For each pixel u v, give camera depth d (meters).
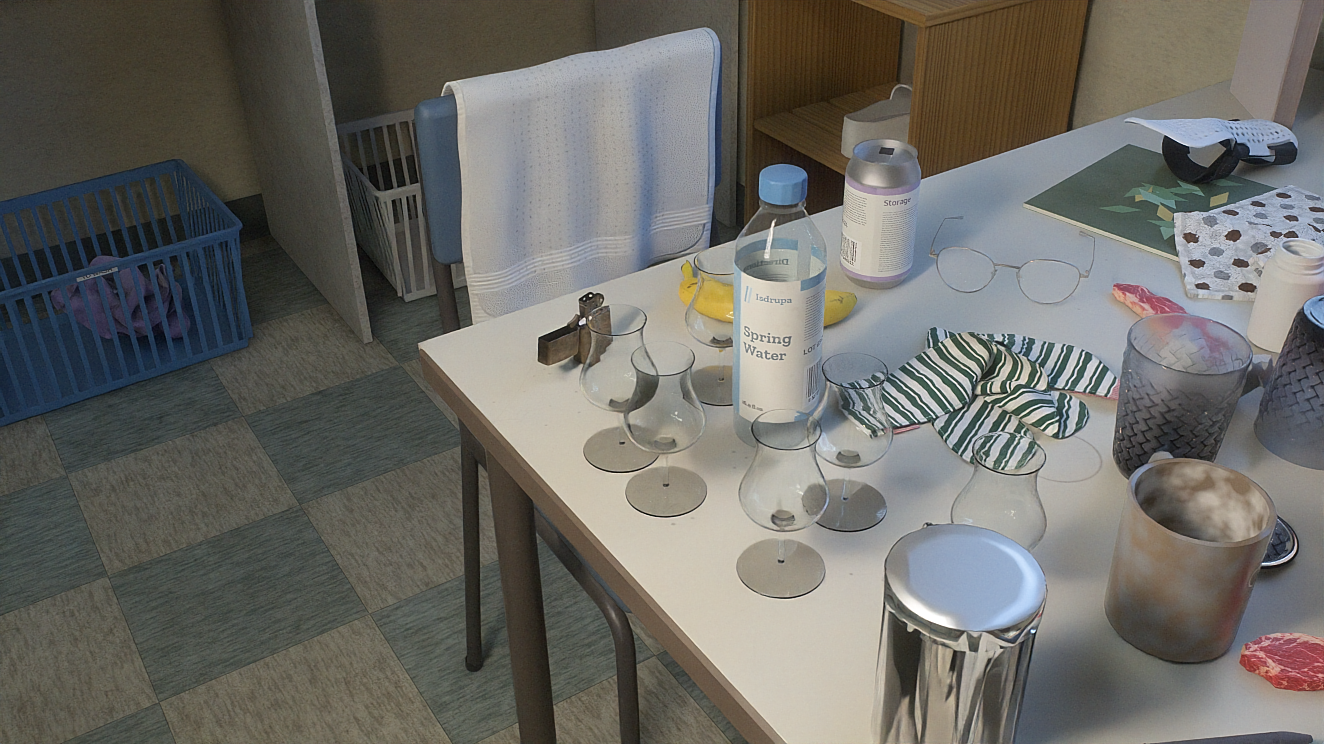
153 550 1.992
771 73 2.089
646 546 0.854
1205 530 0.784
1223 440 0.940
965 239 1.216
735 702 0.745
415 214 2.974
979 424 0.959
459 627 1.837
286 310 2.611
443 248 1.391
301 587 1.914
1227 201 1.262
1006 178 1.328
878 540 0.855
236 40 2.600
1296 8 1.347
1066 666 0.756
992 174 1.337
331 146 2.268
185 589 1.916
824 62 2.141
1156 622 0.745
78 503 2.094
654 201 1.509
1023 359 0.987
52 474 2.162
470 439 1.487
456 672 1.764
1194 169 1.319
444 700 1.721
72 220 2.523
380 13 2.809
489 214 1.380
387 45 2.852
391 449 2.202
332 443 2.220
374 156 2.801
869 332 1.078
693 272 1.172
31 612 1.881
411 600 1.886
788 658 0.766
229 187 2.803
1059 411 0.970
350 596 1.896
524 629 1.224
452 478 2.130
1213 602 0.725
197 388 2.375
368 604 1.881
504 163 1.364
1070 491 0.894
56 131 2.553
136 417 2.299
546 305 1.127
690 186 1.523
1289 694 0.735
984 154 1.877
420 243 2.843
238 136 2.762
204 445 2.223
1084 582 0.816
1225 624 0.739
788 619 0.794
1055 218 1.248
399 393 2.347
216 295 2.590
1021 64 1.830
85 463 2.186
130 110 2.613
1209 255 1.158
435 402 2.320
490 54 3.003
